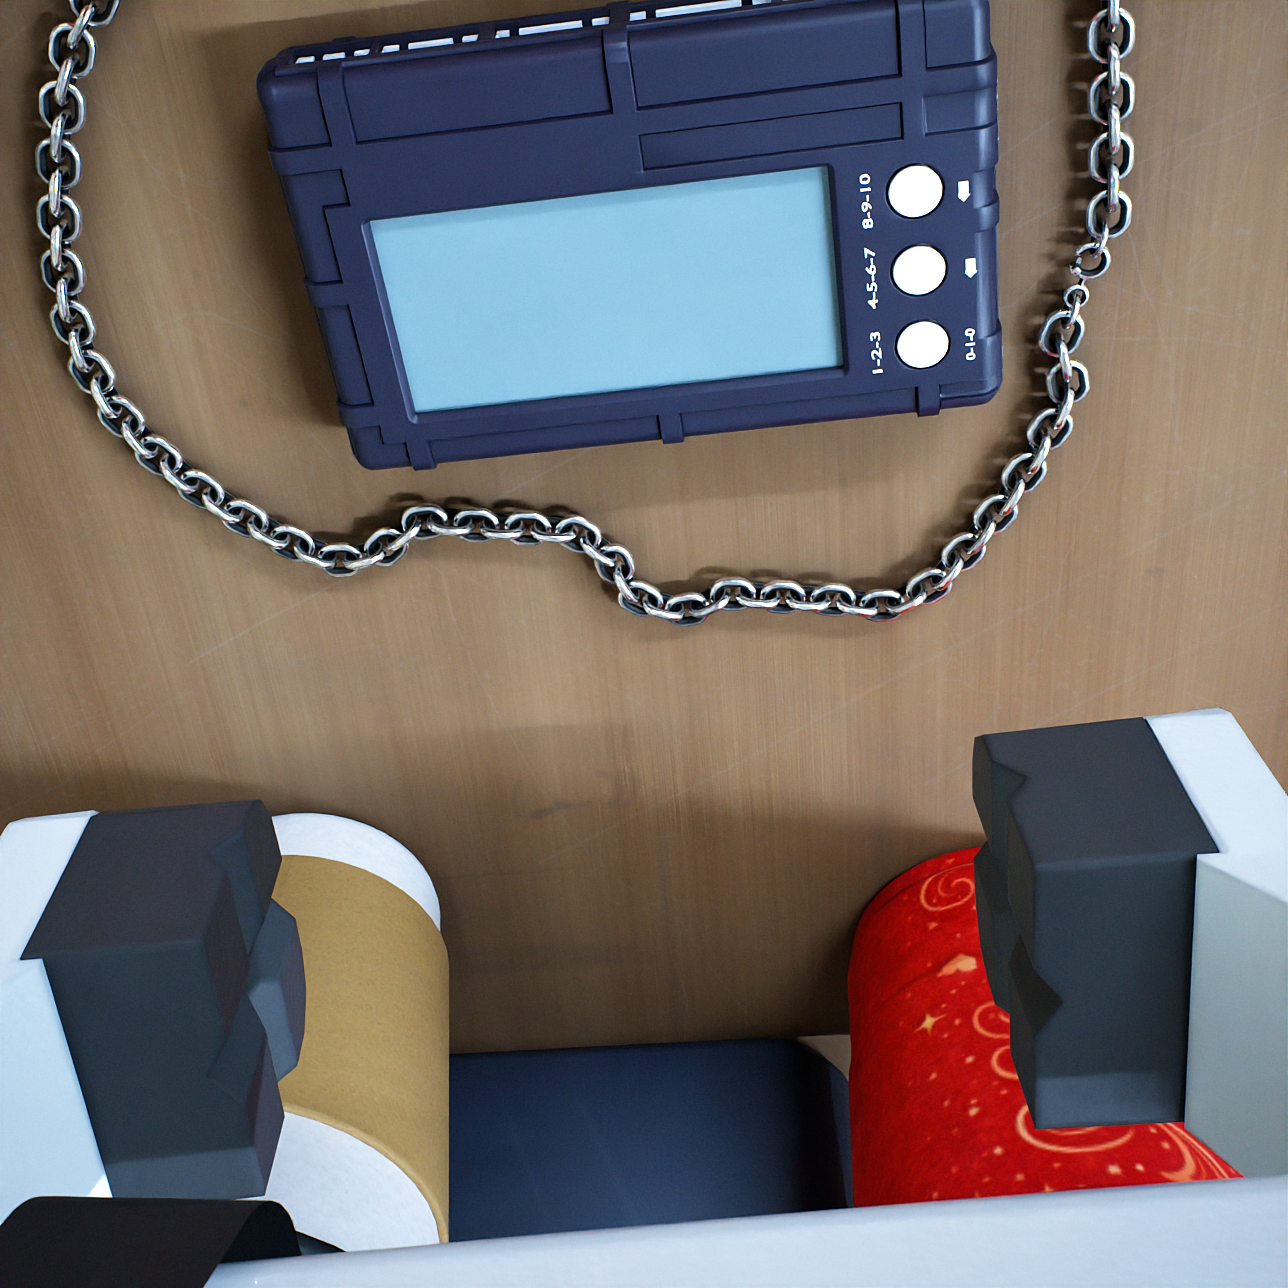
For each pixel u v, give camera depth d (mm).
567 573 283
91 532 280
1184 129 239
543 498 275
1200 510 274
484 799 311
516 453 254
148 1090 96
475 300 241
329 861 297
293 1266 60
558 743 304
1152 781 97
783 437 268
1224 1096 94
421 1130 265
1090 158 238
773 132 225
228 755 307
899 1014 287
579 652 292
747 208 233
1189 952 93
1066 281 252
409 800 312
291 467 273
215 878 97
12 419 269
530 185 229
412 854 316
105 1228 61
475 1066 342
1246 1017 90
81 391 266
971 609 286
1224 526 275
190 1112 97
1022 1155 249
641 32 220
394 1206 250
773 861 319
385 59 224
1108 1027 95
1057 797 96
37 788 312
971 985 282
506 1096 335
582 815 313
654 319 242
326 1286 58
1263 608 284
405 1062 271
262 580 285
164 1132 97
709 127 225
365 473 273
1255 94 236
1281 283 252
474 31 230
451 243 236
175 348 261
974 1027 274
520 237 236
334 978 273
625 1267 58
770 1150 319
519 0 231
